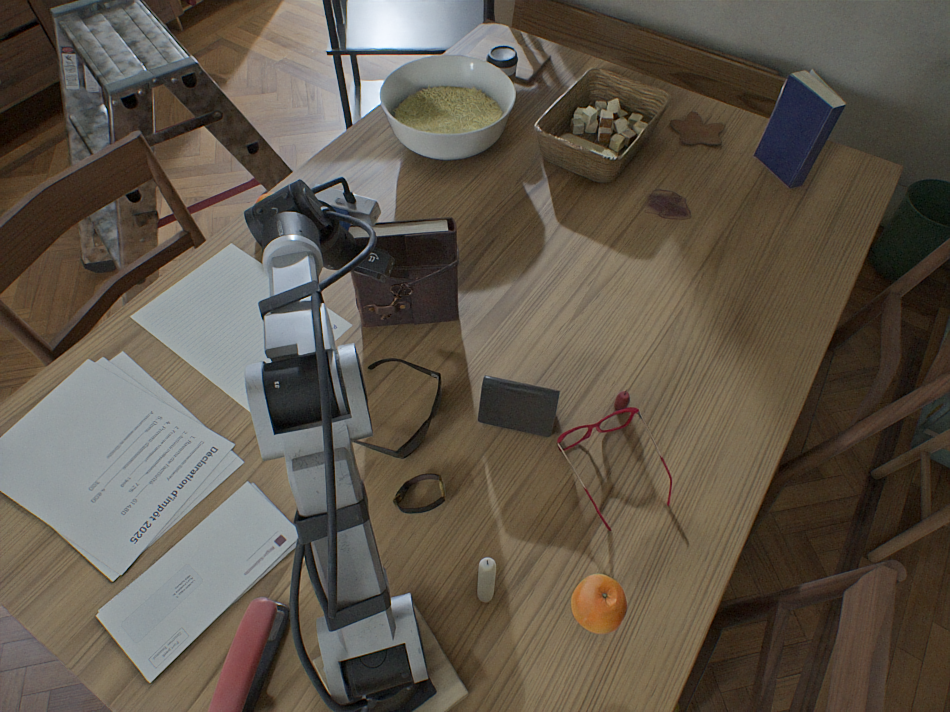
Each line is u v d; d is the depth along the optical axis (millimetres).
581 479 886
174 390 960
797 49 2025
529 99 1391
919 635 1479
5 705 1376
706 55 2142
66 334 1133
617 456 906
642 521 852
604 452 910
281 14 3016
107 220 1810
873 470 1701
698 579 810
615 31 2257
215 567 807
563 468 895
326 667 589
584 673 747
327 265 801
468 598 793
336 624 557
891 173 1265
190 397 953
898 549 1499
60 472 879
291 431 515
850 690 669
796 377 986
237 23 2966
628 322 1044
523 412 903
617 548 831
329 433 490
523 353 1006
